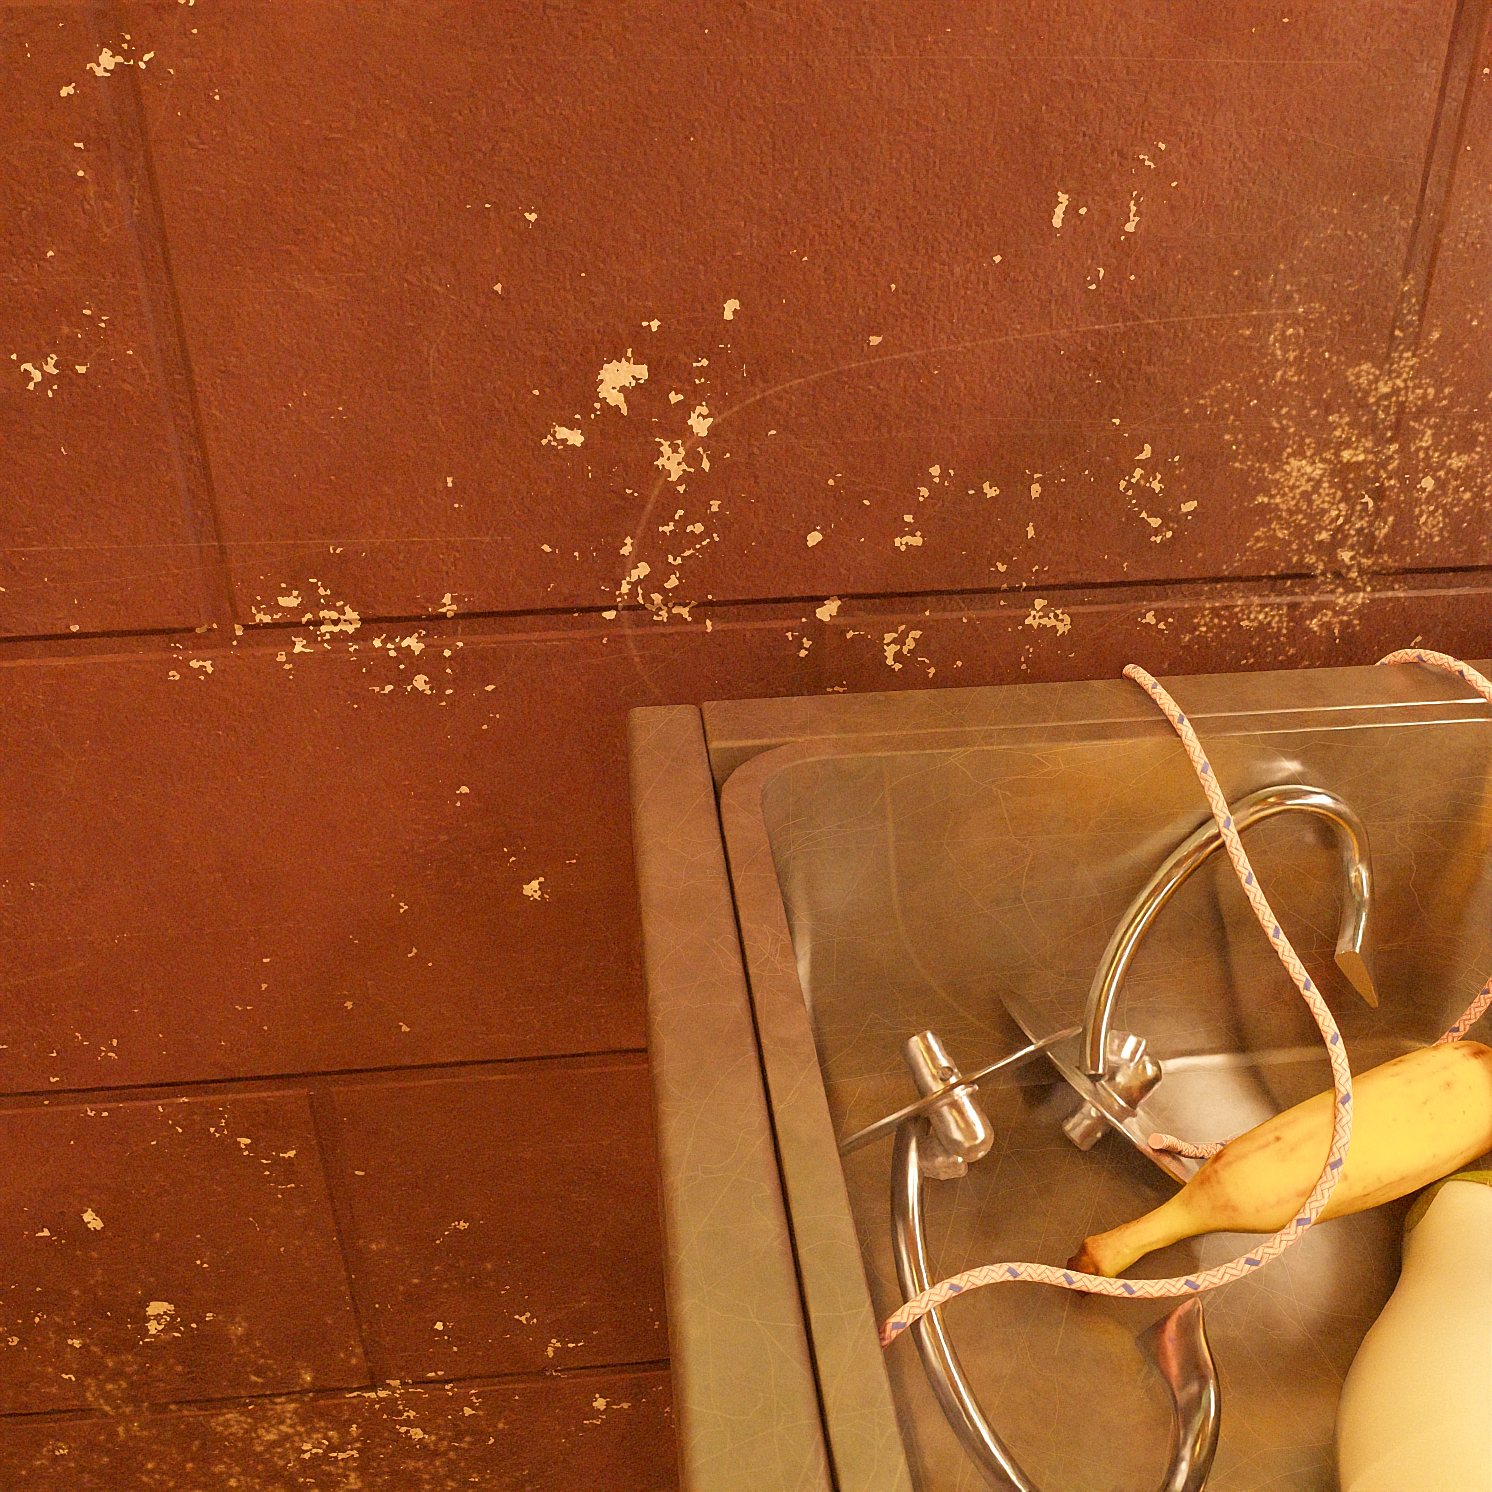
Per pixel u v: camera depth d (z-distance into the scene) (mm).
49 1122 581
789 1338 256
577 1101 606
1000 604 511
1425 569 523
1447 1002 509
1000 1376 404
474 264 434
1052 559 504
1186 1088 506
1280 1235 386
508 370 451
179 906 536
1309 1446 383
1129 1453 382
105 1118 583
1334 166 447
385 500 468
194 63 398
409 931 553
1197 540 507
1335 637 533
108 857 523
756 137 425
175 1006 559
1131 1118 443
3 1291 626
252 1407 682
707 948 356
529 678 505
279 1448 699
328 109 408
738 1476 233
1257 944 495
